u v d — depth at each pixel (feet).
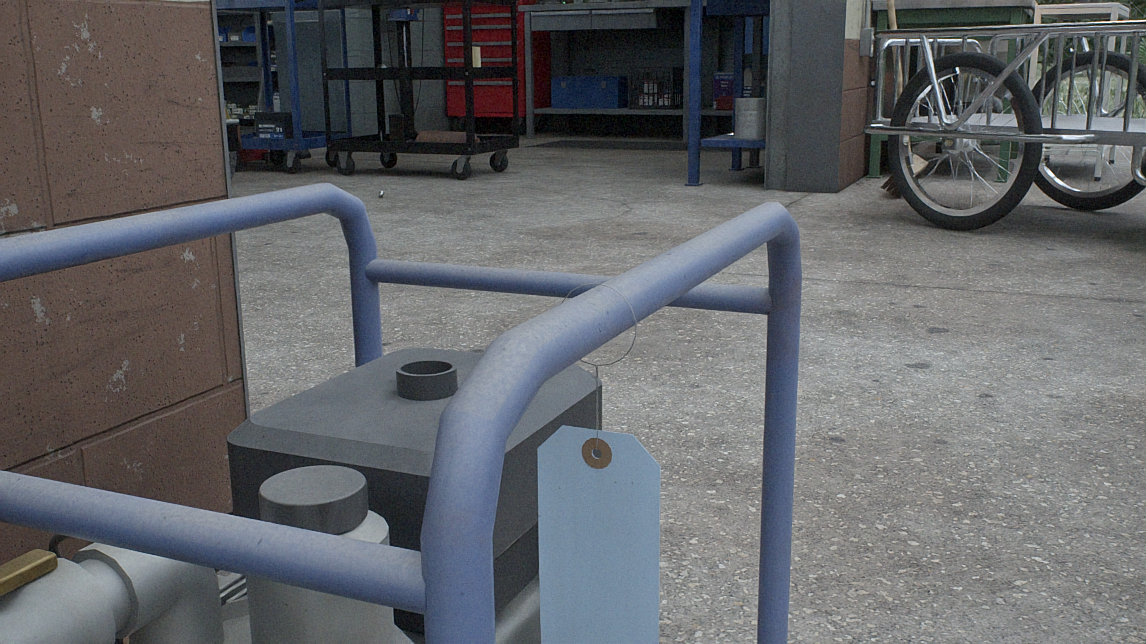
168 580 1.771
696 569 3.971
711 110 23.790
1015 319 7.643
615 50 26.422
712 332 7.372
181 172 3.655
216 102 3.777
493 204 13.942
